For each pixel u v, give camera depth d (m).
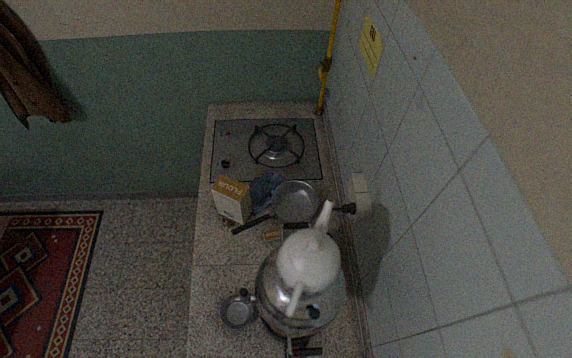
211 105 1.437
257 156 1.220
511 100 0.348
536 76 0.310
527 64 0.321
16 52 1.041
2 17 0.989
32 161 1.714
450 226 0.476
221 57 1.256
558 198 0.291
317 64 1.319
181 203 2.130
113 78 1.288
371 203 0.848
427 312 0.545
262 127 1.343
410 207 0.618
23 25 1.047
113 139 1.617
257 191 1.147
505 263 0.355
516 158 0.345
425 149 0.550
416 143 0.584
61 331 1.612
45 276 1.778
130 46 1.169
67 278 1.782
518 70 0.334
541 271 0.303
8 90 1.093
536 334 0.309
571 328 0.272
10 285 1.734
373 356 0.824
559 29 0.282
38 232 1.938
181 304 1.752
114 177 1.915
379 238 0.795
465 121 0.429
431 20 0.512
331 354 0.877
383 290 0.767
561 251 0.288
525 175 0.332
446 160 0.484
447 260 0.484
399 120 0.655
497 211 0.369
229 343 0.883
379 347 0.789
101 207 2.076
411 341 0.606
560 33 0.281
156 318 1.697
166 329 1.668
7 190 1.953
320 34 1.196
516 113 0.341
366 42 0.830
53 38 1.100
